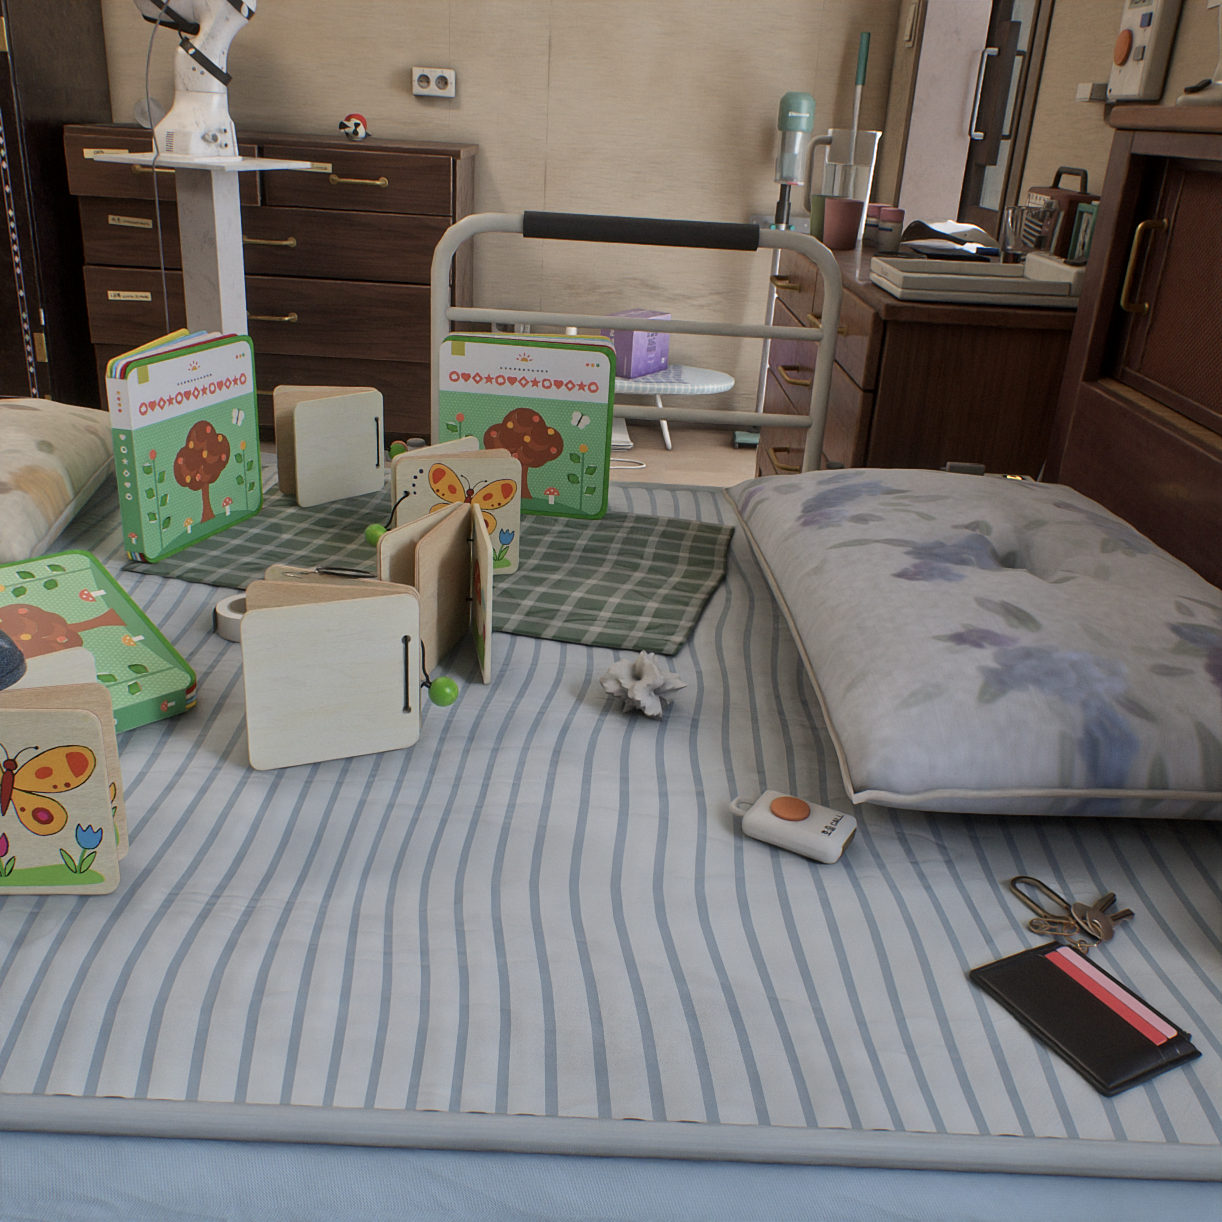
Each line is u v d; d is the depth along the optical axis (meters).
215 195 2.697
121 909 0.624
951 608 0.792
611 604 1.037
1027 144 2.289
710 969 0.606
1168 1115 0.534
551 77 3.437
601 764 0.788
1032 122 2.274
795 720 0.860
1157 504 1.204
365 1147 0.506
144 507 1.034
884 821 0.744
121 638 0.830
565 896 0.658
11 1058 0.526
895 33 3.393
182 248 2.765
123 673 0.803
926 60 3.084
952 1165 0.507
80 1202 0.486
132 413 0.999
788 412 2.100
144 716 0.794
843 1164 0.508
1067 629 0.764
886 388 1.531
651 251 3.628
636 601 1.046
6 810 0.606
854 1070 0.546
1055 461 1.469
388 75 3.435
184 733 0.793
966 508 0.970
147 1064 0.527
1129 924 0.662
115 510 1.195
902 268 1.648
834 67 3.427
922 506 0.977
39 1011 0.552
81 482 1.112
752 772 0.789
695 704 0.878
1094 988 0.599
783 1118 0.518
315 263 3.177
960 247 2.221
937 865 0.703
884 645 0.762
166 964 0.586
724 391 3.797
